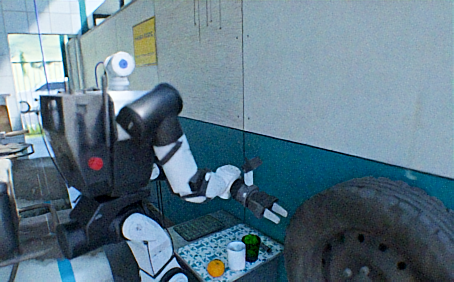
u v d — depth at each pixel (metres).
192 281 1.949
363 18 0.847
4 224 0.820
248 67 1.310
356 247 0.788
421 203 0.674
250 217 1.495
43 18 3.875
